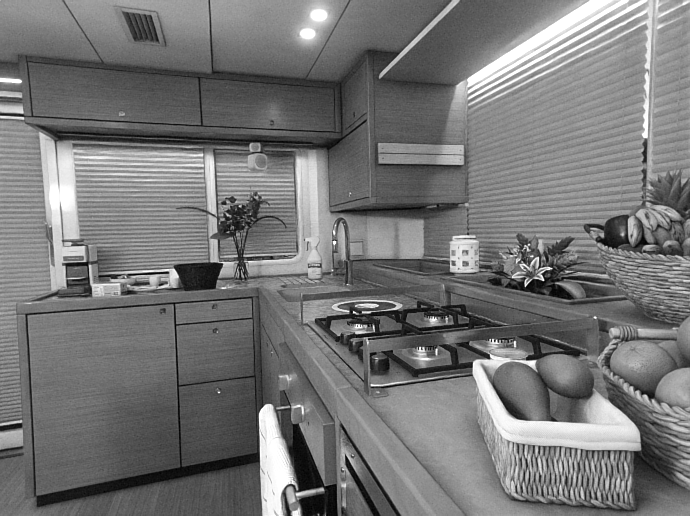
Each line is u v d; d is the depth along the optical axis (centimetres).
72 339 195.1
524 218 183.6
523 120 182.2
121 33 183.3
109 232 248.6
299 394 100.1
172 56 205.8
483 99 207.7
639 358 55.3
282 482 87.6
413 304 162.9
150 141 254.5
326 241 285.7
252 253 277.6
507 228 195.2
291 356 119.8
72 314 194.6
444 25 154.8
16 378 252.3
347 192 245.1
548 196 170.6
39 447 193.7
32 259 252.0
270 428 110.3
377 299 176.8
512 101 188.9
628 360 56.0
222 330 213.7
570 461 44.4
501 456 48.7
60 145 241.8
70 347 195.0
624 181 138.7
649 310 91.3
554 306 105.2
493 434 52.6
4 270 248.4
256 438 221.3
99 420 199.9
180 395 209.5
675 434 47.3
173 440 209.6
